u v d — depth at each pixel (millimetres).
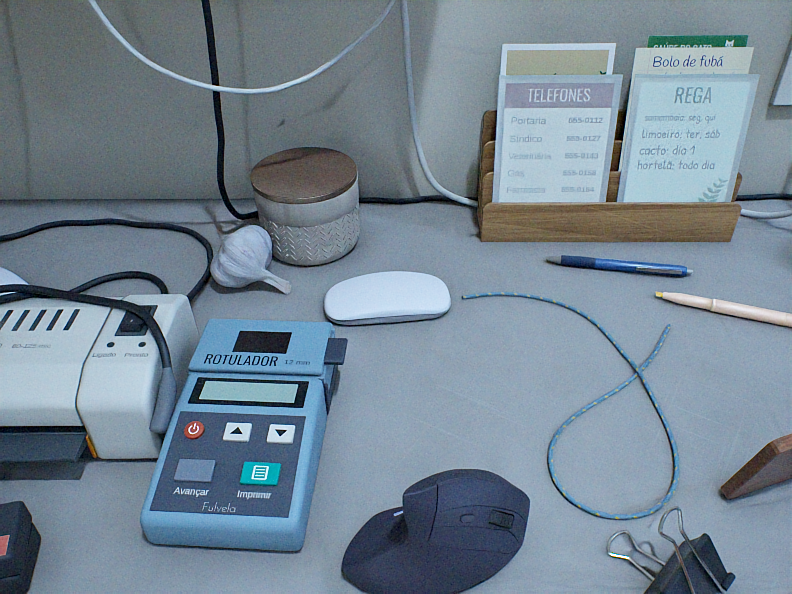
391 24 636
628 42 641
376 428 499
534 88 614
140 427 454
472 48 648
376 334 578
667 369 541
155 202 753
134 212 738
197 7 629
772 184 733
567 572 410
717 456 474
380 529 420
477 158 721
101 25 642
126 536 433
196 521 408
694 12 623
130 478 467
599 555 418
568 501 448
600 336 572
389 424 501
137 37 648
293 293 624
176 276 647
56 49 657
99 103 691
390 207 738
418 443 487
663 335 567
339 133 707
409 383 533
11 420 452
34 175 746
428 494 368
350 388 530
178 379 504
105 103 691
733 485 432
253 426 448
